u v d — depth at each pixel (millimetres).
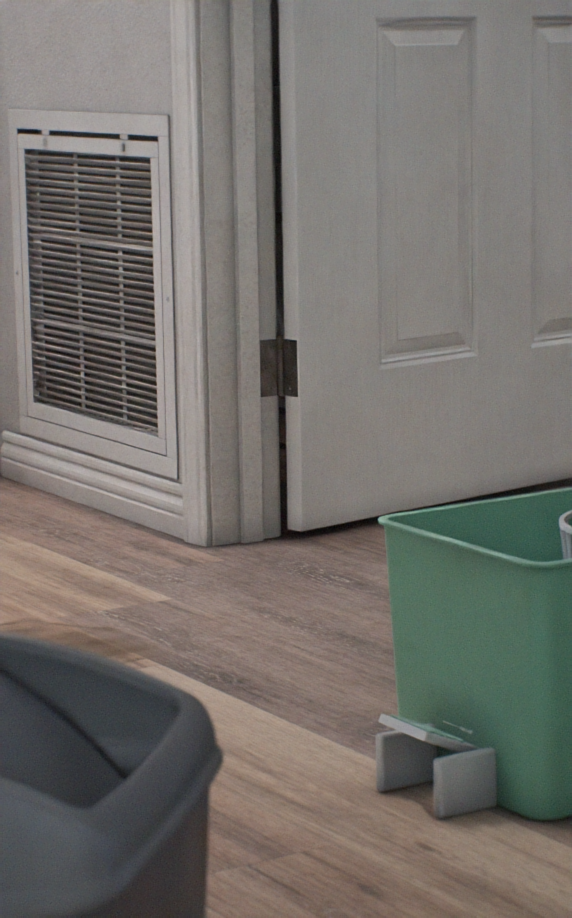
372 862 2214
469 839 2273
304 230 3564
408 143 3687
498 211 3839
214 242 3527
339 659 2938
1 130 4085
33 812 1066
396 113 3662
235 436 3596
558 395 3992
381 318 3701
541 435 3976
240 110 3505
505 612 2302
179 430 3655
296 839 2281
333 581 3359
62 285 3942
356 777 2469
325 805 2381
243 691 2801
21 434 4152
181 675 2876
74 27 3808
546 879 2162
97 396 3878
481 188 3806
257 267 3560
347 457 3683
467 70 3762
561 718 2296
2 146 4089
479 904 2103
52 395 4074
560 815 2319
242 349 3566
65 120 3863
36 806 1067
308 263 3578
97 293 3845
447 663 2403
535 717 2292
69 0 3813
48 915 1057
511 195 3855
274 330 3606
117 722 1296
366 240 3652
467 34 3751
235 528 3620
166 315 3642
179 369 3634
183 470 3620
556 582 2259
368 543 3606
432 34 3699
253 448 3602
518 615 2284
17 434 4163
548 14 3860
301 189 3550
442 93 3723
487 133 3800
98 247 3876
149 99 3621
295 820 2336
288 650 2985
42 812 1066
